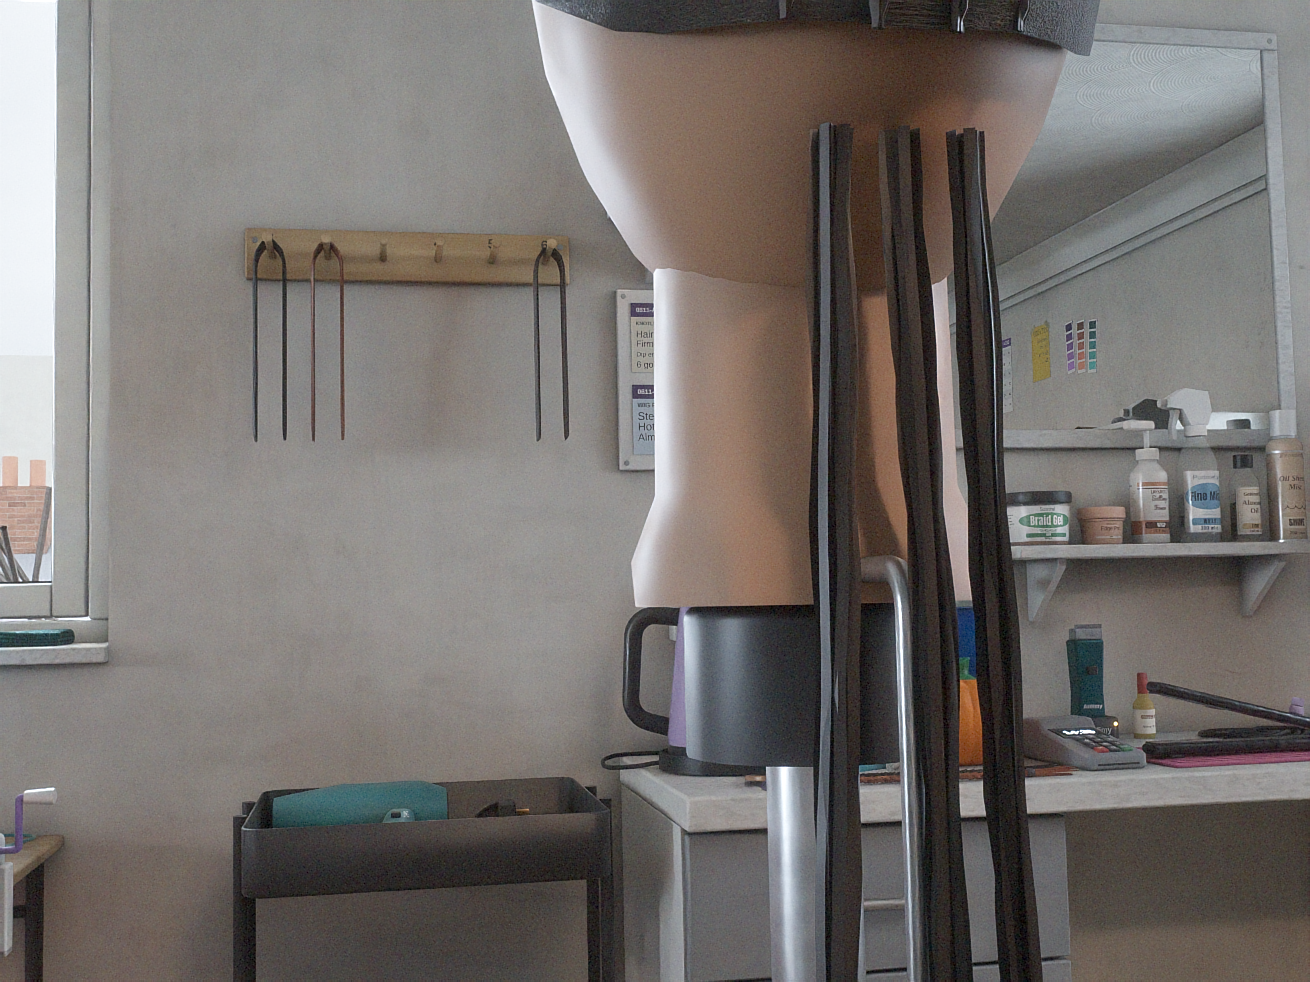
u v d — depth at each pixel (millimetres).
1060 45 340
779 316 363
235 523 1983
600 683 2061
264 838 1578
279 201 2025
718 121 340
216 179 2011
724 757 371
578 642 2059
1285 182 2327
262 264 1999
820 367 316
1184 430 2186
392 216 2054
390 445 2030
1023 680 2181
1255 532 2169
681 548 366
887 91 329
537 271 2013
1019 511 2101
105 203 2146
